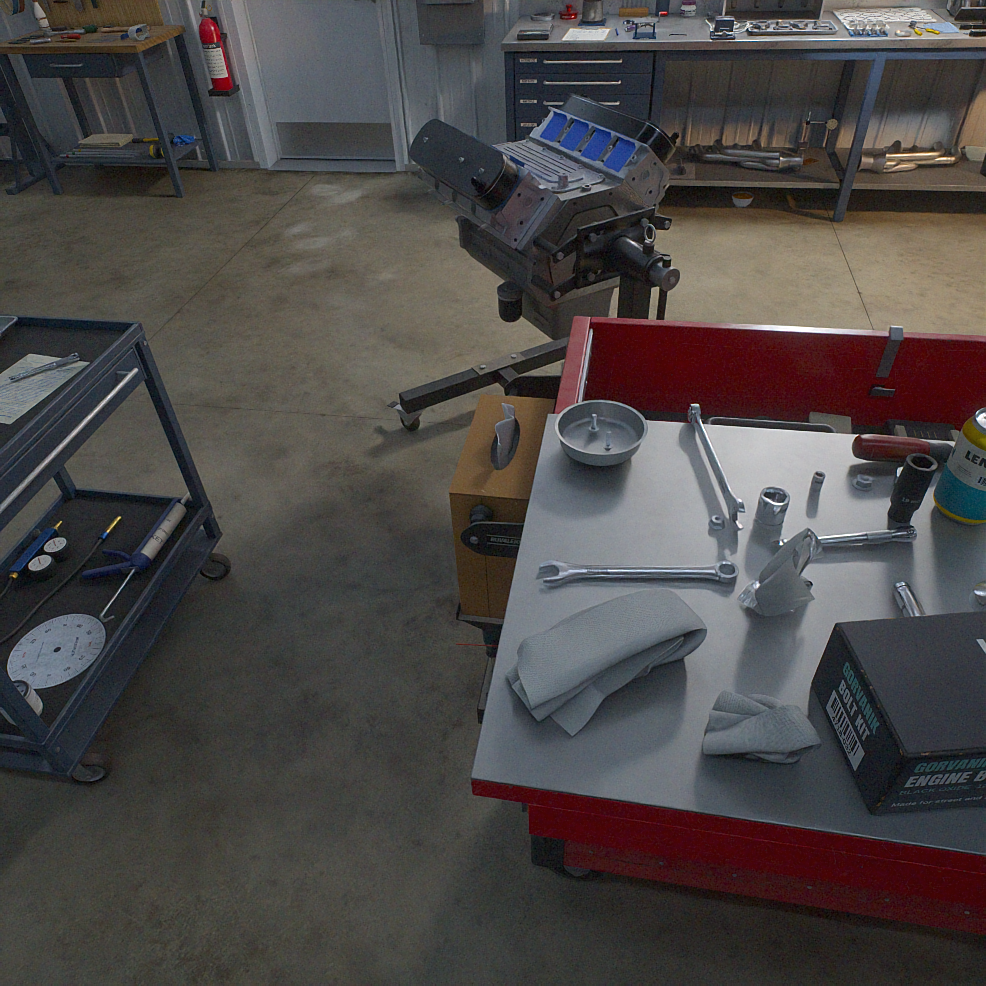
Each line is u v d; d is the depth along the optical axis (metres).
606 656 0.669
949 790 0.578
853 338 1.218
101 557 2.141
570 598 0.781
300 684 2.113
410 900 1.673
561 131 2.331
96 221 4.815
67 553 2.135
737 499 0.829
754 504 0.875
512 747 0.657
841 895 1.401
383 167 5.343
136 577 2.076
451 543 2.505
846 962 1.547
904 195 4.567
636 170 2.104
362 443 2.938
